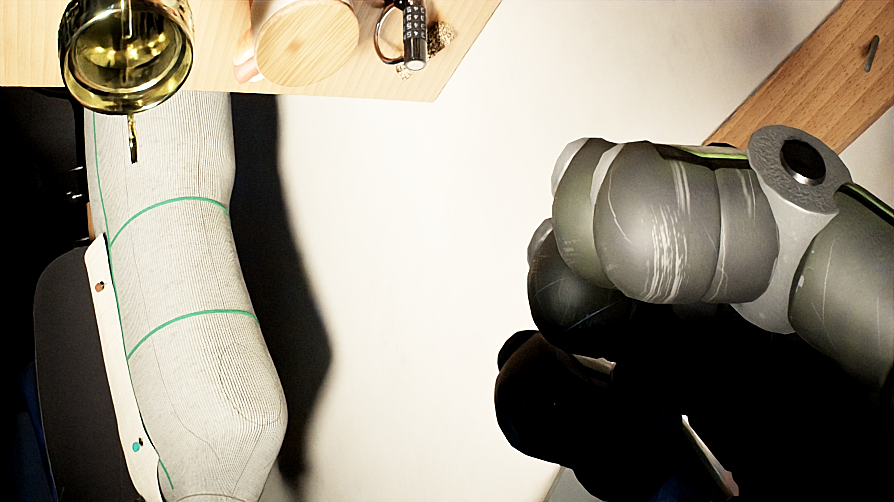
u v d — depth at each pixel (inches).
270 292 59.11
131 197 37.08
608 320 4.03
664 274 2.80
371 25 32.50
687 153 2.91
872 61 18.07
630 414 4.44
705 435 4.15
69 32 15.16
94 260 38.05
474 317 37.14
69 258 48.42
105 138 38.60
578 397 4.38
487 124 35.97
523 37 33.65
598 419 4.41
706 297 2.93
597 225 2.95
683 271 2.79
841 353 2.71
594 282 3.61
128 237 36.78
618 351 4.17
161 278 35.42
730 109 24.73
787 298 2.89
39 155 89.49
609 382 4.53
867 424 3.00
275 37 23.80
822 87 20.94
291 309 55.71
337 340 49.53
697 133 25.95
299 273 54.33
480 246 36.63
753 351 3.51
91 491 44.91
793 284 2.83
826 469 3.17
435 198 39.73
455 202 38.26
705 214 2.76
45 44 26.39
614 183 2.90
